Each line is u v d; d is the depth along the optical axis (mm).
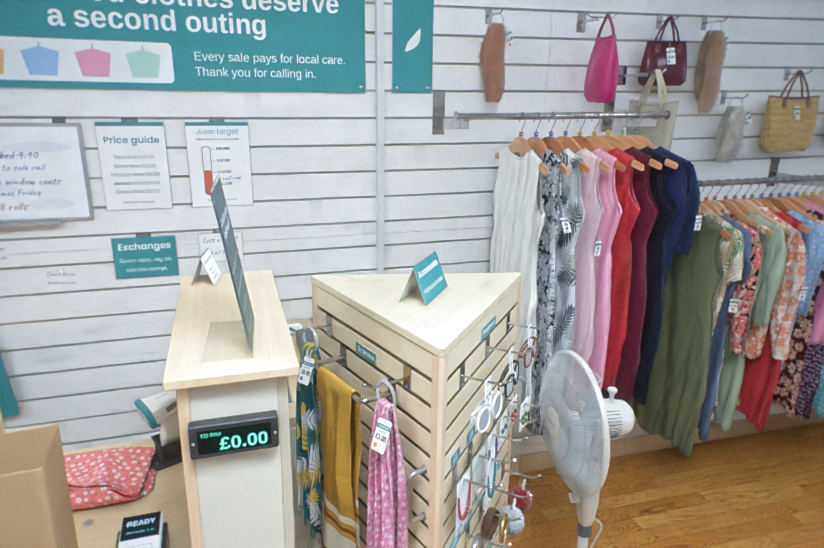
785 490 2946
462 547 1413
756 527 2697
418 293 1414
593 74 2393
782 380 2749
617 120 2555
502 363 1524
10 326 2182
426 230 2527
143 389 2378
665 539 2612
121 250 2207
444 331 1198
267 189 2298
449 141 2447
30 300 2176
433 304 1344
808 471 3094
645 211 2243
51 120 2040
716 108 2759
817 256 2483
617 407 1858
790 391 2724
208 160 2204
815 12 2763
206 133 2177
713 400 2589
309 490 1558
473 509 1457
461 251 2599
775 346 2555
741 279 2384
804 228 2446
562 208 2121
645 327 2407
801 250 2431
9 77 1971
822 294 2604
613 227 2194
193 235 2269
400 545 1290
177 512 1358
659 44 2501
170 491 1427
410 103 2360
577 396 1745
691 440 2607
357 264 2483
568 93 2535
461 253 2602
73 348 2262
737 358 2621
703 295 2454
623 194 2224
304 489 1589
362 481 1500
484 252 2632
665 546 2573
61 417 2320
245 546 1165
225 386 1064
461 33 2341
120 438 2407
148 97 2100
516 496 1568
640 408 2852
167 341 2352
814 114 2812
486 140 2491
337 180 2363
